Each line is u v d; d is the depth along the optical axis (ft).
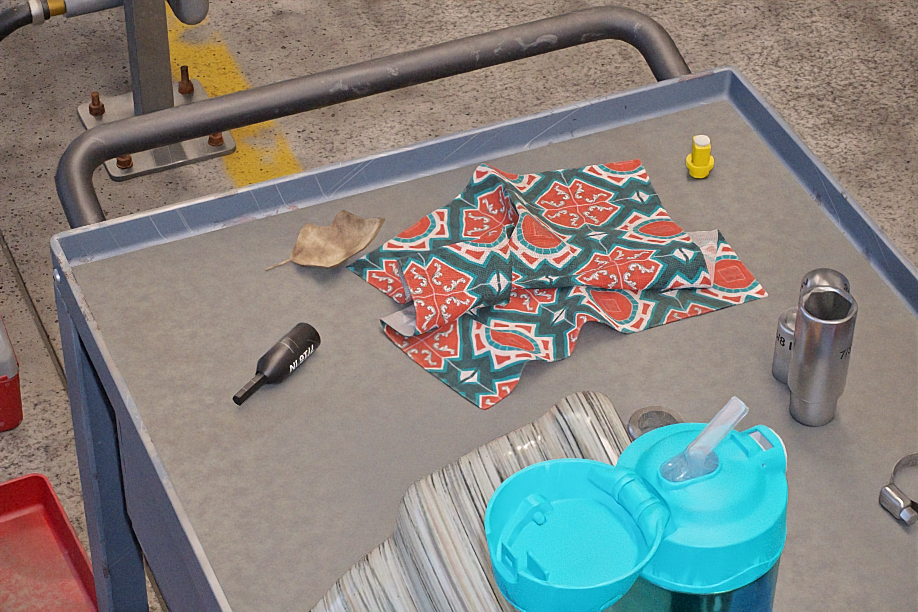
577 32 4.928
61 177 4.557
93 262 4.466
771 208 4.609
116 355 4.267
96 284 4.417
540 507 3.071
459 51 4.845
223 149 9.288
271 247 4.504
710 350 4.292
